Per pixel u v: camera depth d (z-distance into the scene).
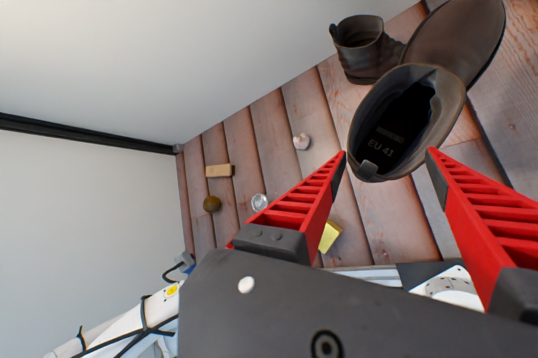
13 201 0.614
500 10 0.257
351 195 0.596
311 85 0.693
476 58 0.259
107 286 0.721
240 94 0.759
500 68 0.455
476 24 0.258
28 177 0.649
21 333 0.565
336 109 0.640
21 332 0.565
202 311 0.066
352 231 0.587
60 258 0.653
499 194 0.097
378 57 0.473
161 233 0.916
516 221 0.083
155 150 0.975
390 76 0.186
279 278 0.071
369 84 0.587
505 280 0.061
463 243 0.089
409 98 0.307
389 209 0.541
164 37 0.487
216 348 0.056
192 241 0.961
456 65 0.252
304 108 0.701
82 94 0.607
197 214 0.957
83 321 0.657
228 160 0.876
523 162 0.426
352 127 0.187
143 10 0.425
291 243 0.088
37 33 0.436
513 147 0.434
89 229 0.723
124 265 0.774
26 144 0.667
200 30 0.487
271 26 0.516
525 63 0.437
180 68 0.583
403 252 0.517
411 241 0.510
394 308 0.055
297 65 0.673
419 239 0.502
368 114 0.231
